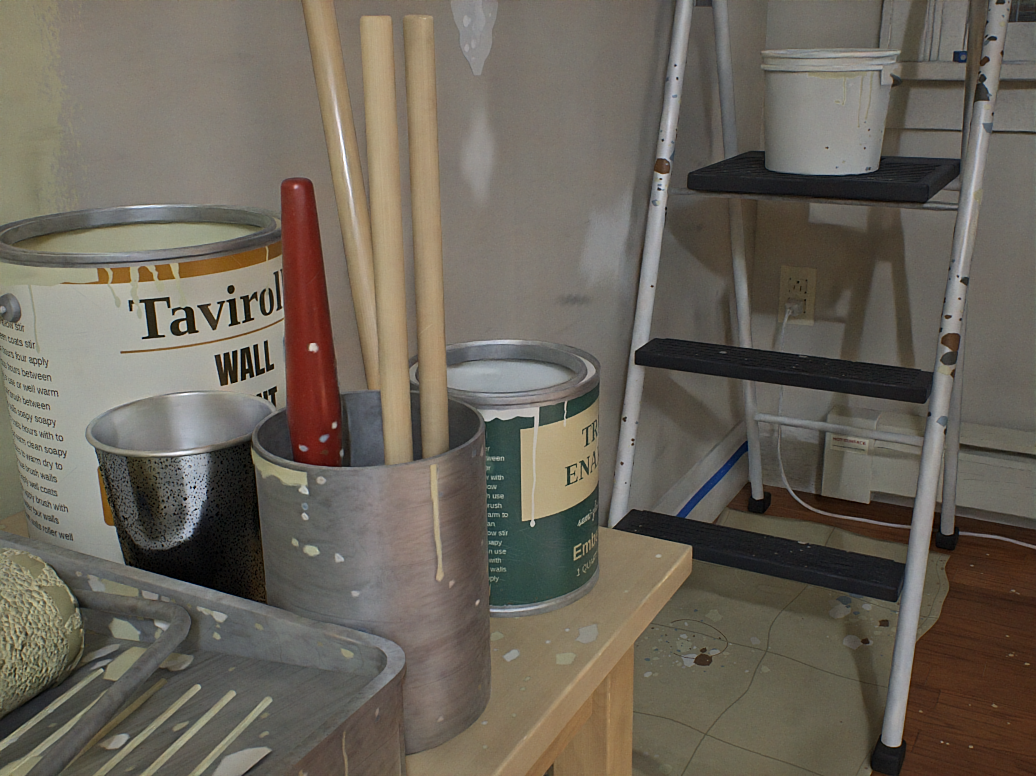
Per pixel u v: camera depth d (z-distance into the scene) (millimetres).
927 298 2083
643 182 1660
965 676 1650
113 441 551
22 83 723
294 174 966
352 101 1024
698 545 1524
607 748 672
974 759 1469
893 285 2105
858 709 1572
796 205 2148
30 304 585
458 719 497
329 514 451
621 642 590
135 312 581
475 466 477
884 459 2127
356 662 456
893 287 2106
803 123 1481
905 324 2115
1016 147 1944
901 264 2088
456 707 495
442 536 466
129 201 812
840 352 2188
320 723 424
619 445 1617
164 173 837
